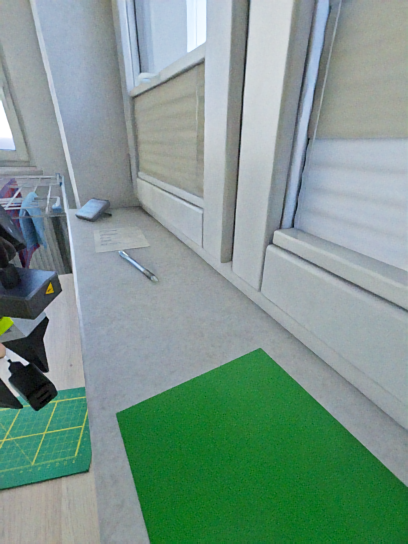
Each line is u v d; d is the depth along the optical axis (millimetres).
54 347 511
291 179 248
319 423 198
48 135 1636
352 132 192
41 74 1511
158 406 207
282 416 202
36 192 1729
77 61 631
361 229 204
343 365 235
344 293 194
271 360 255
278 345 277
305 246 226
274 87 215
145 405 207
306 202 245
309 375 242
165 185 522
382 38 164
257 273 290
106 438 185
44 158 1674
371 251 199
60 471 321
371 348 183
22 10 1377
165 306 336
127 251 497
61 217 974
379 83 169
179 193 463
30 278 218
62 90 640
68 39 609
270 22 206
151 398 213
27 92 1514
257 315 324
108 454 176
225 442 183
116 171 771
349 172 203
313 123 218
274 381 232
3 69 1542
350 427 198
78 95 658
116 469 168
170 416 199
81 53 629
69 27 602
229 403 211
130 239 555
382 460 178
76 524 280
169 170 501
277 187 244
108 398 214
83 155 715
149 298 352
